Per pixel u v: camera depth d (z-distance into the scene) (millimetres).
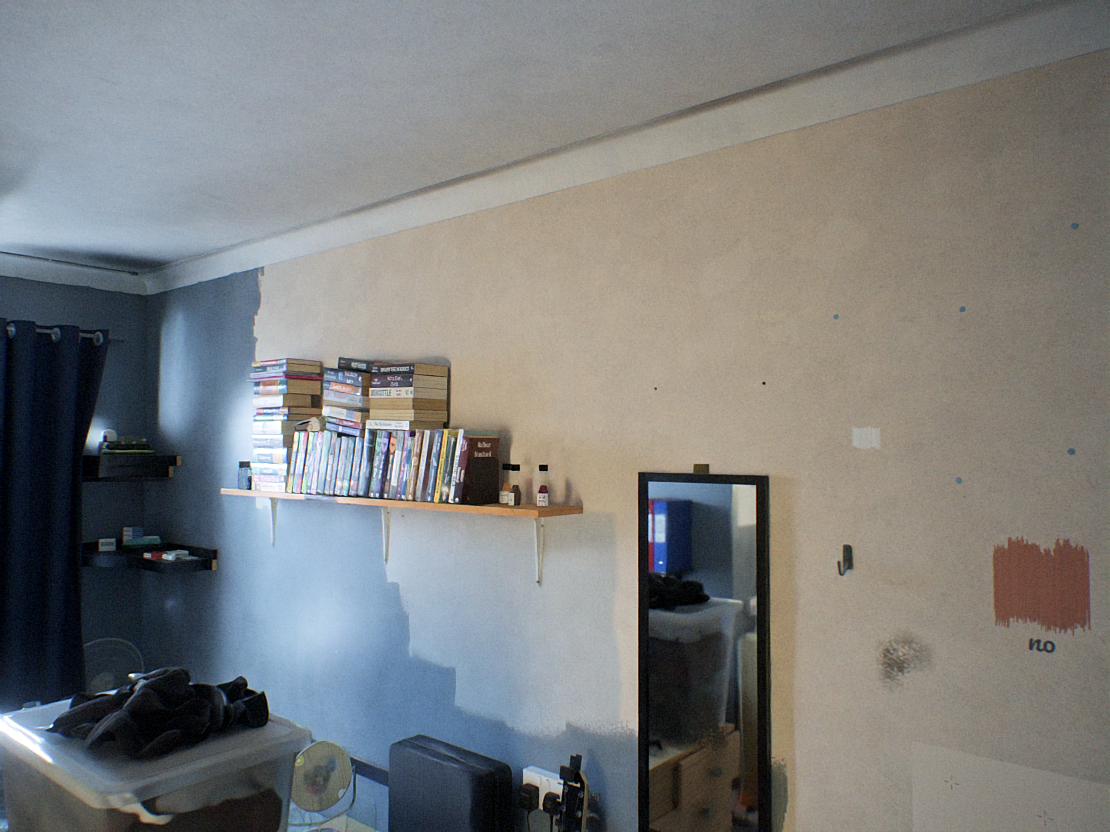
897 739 1604
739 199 1854
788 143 1783
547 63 1642
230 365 3271
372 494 2410
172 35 1538
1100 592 1400
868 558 1649
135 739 1477
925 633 1576
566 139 2046
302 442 2636
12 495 3225
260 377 2826
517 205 2293
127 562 3360
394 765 2316
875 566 1640
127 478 3571
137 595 3704
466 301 2414
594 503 2092
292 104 1844
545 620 2186
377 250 2690
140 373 3732
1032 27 1461
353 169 2273
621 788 2015
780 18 1469
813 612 1718
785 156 1786
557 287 2191
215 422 3335
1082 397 1424
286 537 2984
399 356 2604
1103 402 1404
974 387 1533
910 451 1603
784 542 1763
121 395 3668
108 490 3619
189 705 1622
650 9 1439
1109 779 1386
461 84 1738
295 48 1585
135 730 1485
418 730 2497
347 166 2249
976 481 1527
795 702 1738
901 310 1621
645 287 2011
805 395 1742
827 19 1472
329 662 2795
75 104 1852
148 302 3752
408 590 2544
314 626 2857
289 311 3012
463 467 2159
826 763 1692
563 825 1997
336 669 2769
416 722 2503
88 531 3554
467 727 2362
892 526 1621
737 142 1856
